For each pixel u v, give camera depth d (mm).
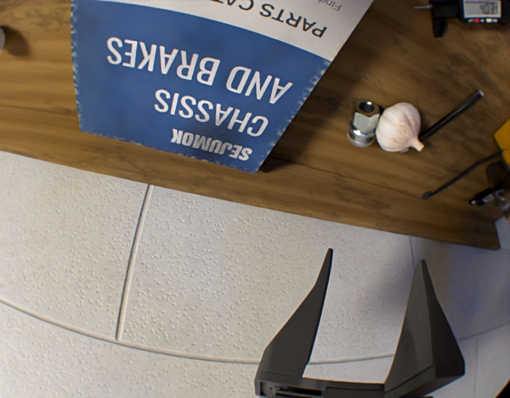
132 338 254
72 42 192
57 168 319
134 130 292
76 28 180
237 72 224
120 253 296
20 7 178
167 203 342
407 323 144
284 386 106
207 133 291
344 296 343
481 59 197
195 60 215
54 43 229
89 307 256
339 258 369
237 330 290
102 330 248
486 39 175
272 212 376
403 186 413
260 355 281
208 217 348
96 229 300
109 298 268
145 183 330
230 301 305
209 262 321
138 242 309
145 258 302
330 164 385
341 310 332
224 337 282
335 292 342
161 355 254
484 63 200
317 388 99
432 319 116
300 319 128
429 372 98
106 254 290
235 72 224
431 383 96
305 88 232
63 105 313
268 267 337
